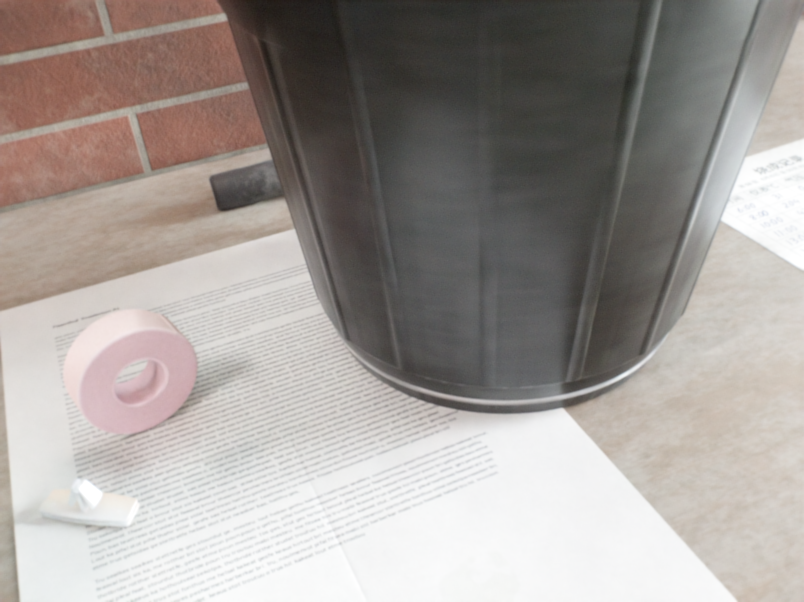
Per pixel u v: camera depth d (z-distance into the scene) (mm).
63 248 637
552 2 279
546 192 337
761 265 556
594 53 294
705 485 409
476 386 433
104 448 456
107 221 666
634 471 419
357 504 412
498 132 317
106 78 677
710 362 482
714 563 373
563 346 408
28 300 582
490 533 393
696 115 330
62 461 450
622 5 282
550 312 389
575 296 384
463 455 434
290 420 464
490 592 367
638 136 325
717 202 395
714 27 302
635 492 407
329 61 322
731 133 357
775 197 626
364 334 446
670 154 339
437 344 415
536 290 378
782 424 438
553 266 368
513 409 450
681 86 315
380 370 468
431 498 412
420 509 407
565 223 350
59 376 509
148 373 469
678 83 313
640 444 434
